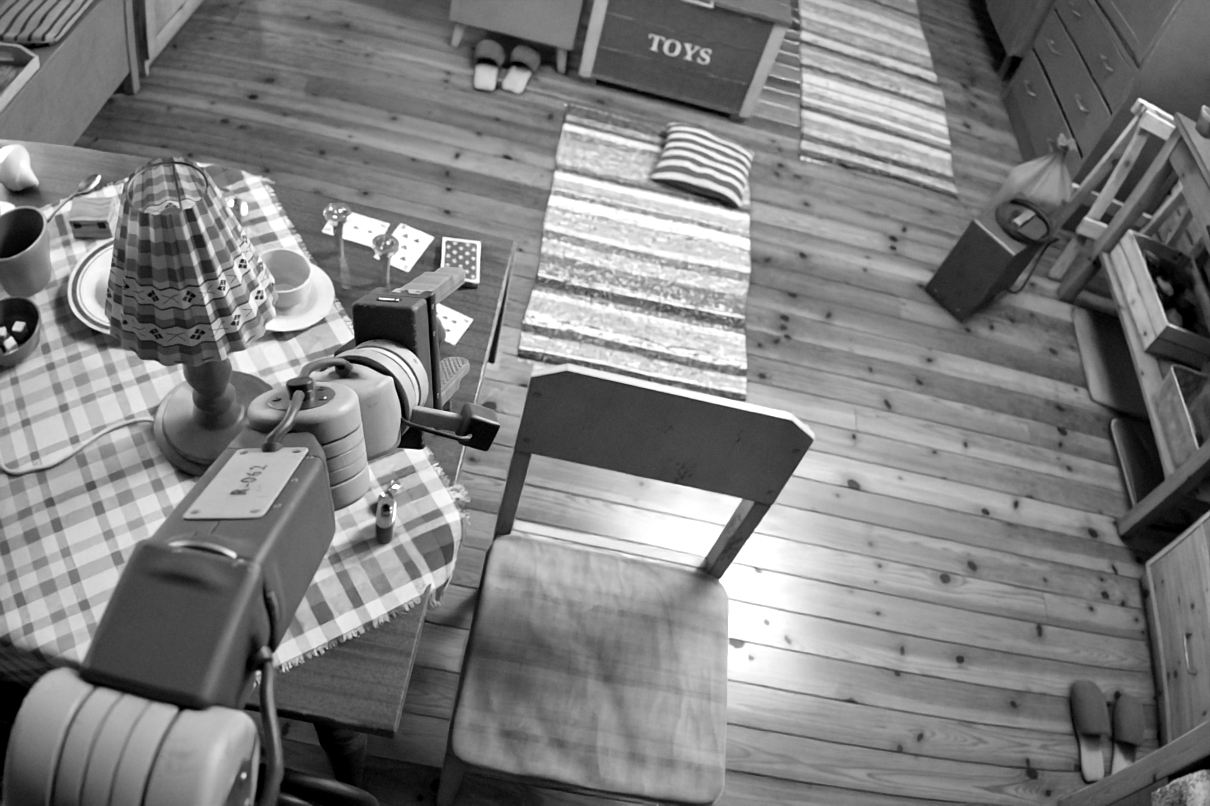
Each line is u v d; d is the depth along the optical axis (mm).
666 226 2618
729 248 2620
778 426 1199
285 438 479
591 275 2438
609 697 1328
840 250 2729
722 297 2496
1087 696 1948
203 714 312
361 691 963
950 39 3744
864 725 1857
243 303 876
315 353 1202
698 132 2776
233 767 307
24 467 1018
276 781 327
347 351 587
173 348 858
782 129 3035
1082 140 2853
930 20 3809
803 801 1738
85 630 931
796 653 1920
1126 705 1959
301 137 2520
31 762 270
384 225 1365
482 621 1346
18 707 995
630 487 2075
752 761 1764
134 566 343
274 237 1304
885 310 2615
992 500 2283
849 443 2292
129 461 1055
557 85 2910
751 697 1841
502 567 1408
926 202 2972
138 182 818
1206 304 2465
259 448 465
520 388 2173
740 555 2032
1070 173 2913
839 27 3544
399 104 2690
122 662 316
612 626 1386
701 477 1298
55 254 1205
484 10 2785
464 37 2961
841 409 2354
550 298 2358
